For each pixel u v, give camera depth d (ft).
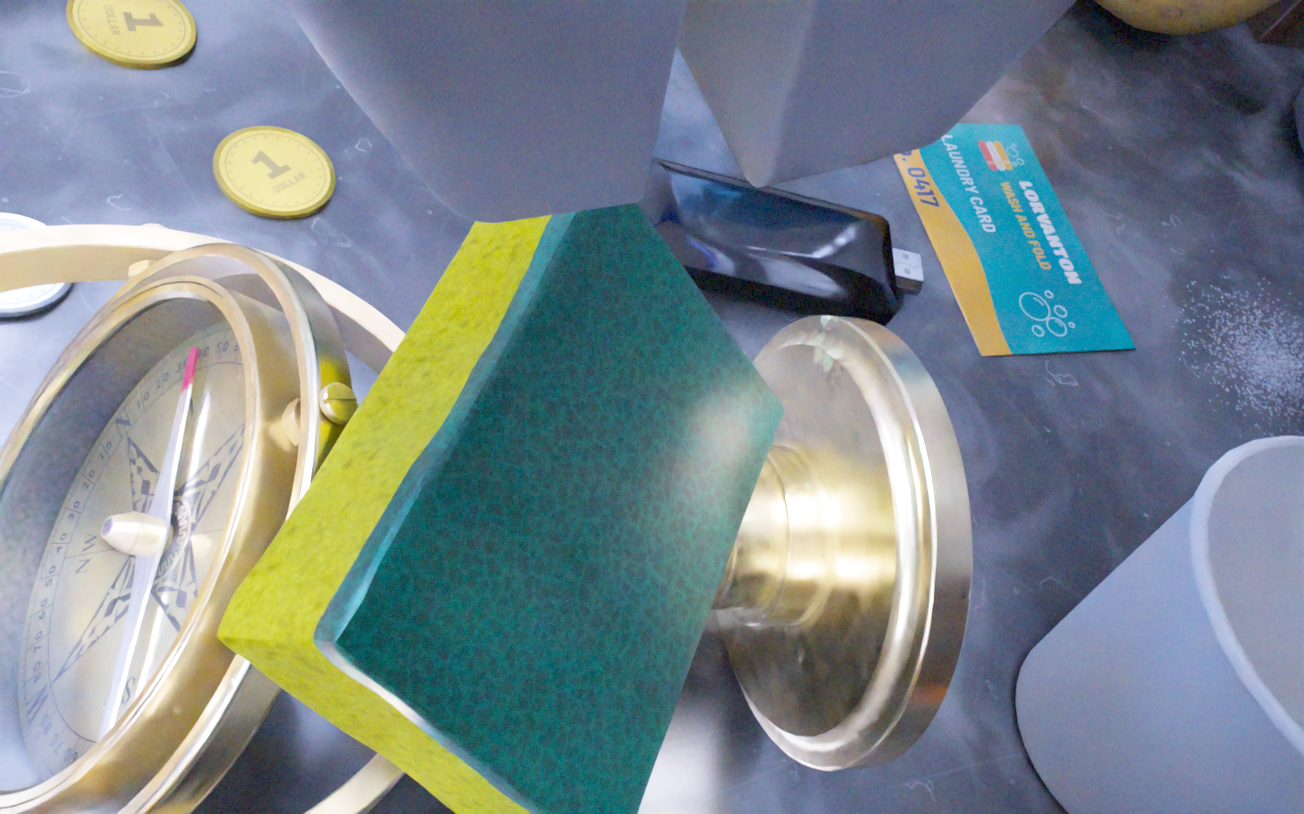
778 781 0.801
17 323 0.795
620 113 0.252
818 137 0.281
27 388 0.774
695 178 1.019
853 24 0.248
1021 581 0.957
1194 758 0.721
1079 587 0.973
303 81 0.980
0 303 0.789
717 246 0.986
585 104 0.246
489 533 0.478
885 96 0.275
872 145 0.291
